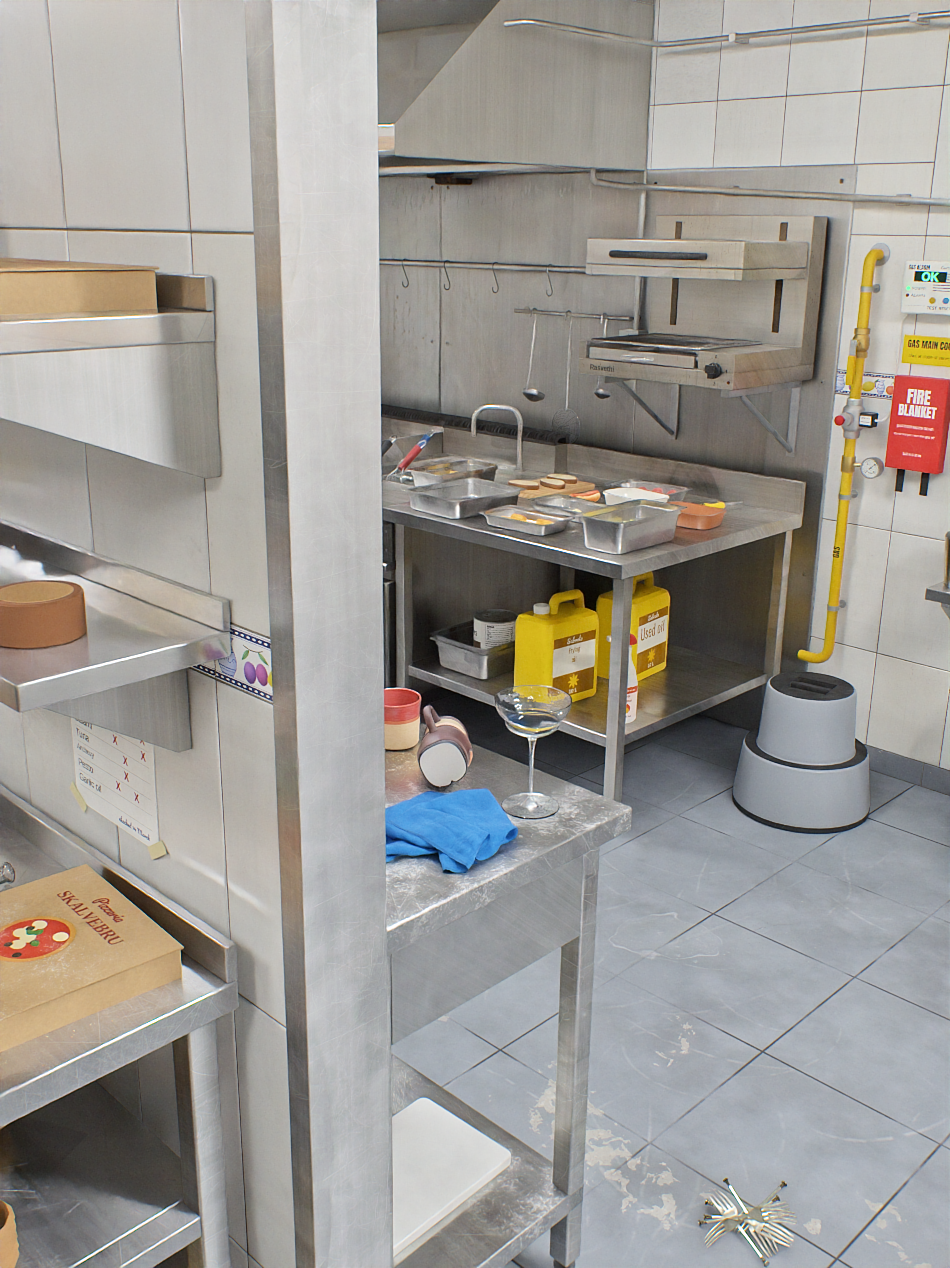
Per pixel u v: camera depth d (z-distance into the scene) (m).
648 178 4.311
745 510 4.084
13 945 1.447
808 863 3.567
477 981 1.761
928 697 3.984
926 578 3.904
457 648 4.132
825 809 3.721
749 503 4.158
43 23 1.375
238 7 1.137
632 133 4.217
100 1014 1.393
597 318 4.518
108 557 1.519
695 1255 2.199
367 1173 1.568
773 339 3.990
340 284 1.224
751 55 3.945
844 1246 2.223
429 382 5.292
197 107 1.212
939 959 3.105
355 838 1.416
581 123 4.029
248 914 1.473
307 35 1.134
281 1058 1.490
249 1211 1.636
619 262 3.907
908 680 4.021
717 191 4.083
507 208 4.786
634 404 4.570
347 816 1.399
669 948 3.137
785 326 3.950
